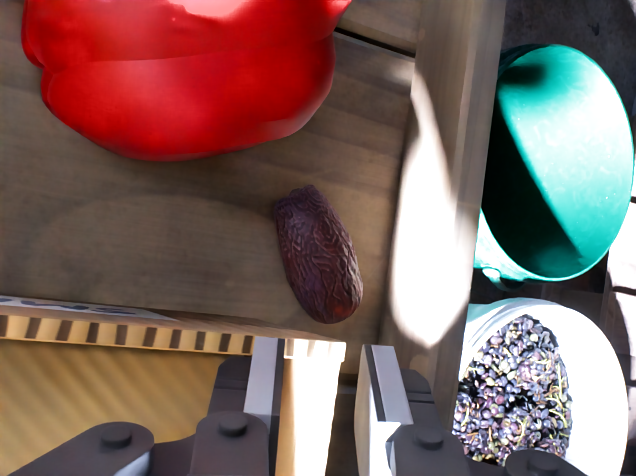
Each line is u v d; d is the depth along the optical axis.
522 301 1.013
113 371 0.228
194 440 0.133
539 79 1.164
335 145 0.289
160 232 0.253
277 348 0.163
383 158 0.302
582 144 1.197
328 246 0.261
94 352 0.225
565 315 1.049
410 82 0.307
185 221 0.258
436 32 0.296
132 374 0.231
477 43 0.279
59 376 0.220
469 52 0.279
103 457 0.117
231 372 0.159
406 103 0.307
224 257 0.266
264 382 0.148
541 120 1.237
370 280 0.300
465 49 0.281
